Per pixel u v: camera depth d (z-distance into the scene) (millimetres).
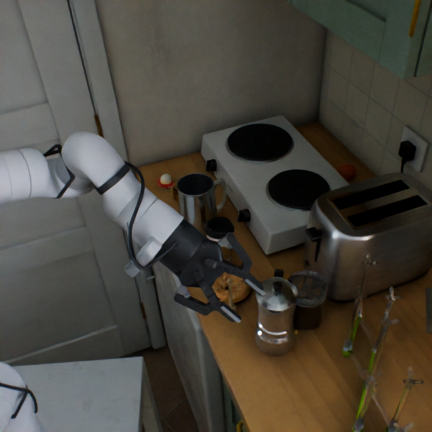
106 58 1230
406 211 986
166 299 1543
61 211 1498
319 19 868
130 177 736
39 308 1713
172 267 741
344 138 1486
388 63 725
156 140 1444
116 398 1122
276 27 1358
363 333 1005
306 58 1454
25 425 879
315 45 1438
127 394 1128
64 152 705
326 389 919
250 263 757
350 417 878
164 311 1732
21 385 864
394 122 1240
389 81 1214
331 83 1469
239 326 1033
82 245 1591
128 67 1279
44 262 1578
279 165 1316
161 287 1590
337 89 1447
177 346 1632
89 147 703
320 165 1306
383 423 867
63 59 1210
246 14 1304
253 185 1259
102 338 1910
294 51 1425
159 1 1204
